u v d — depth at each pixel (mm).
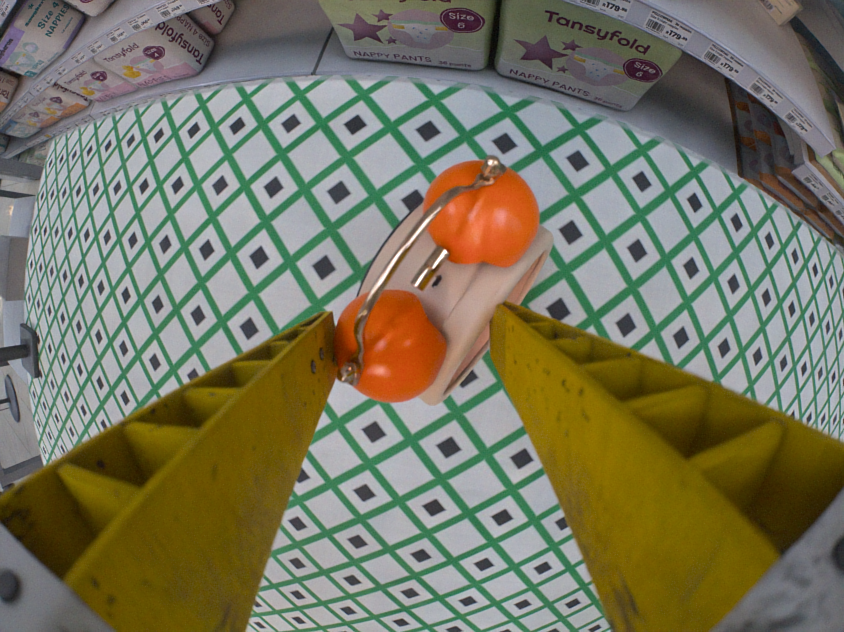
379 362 97
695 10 201
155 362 222
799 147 279
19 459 1611
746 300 175
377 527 211
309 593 223
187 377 219
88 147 223
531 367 73
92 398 237
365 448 207
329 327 110
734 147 483
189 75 574
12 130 541
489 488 201
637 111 509
